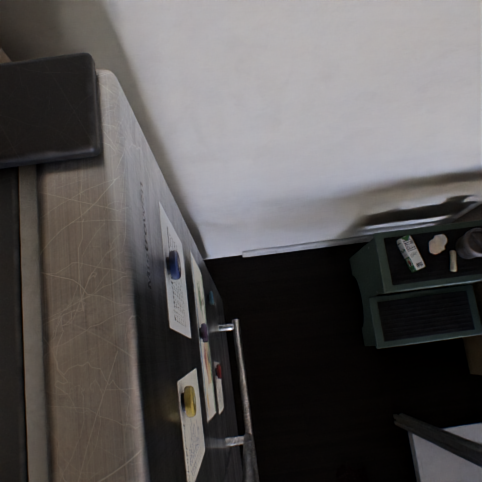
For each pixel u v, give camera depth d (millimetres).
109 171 336
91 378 305
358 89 820
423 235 1649
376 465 1918
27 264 329
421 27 670
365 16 632
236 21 612
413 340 1789
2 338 316
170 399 415
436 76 808
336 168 1190
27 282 326
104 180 334
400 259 1633
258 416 1968
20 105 329
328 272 2092
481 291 1812
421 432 1650
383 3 611
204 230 1623
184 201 1296
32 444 303
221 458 895
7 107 329
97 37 609
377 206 1597
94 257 322
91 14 567
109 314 314
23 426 306
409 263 1600
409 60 750
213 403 865
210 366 903
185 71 706
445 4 627
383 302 1820
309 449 1937
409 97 871
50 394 305
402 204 1612
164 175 1096
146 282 373
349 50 704
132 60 665
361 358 2011
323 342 2028
